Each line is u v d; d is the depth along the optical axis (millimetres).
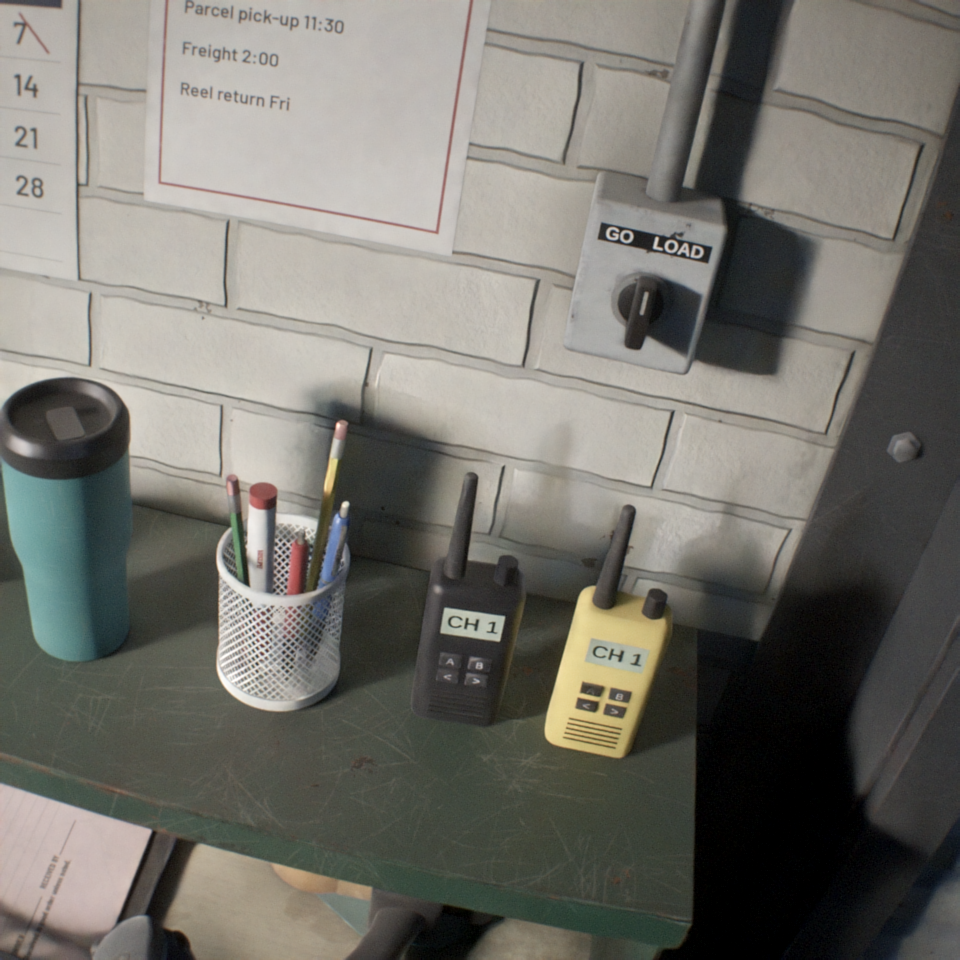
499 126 668
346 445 817
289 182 708
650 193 640
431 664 685
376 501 841
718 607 848
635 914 622
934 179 633
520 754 706
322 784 661
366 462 822
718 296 708
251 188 714
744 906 1027
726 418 757
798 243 680
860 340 709
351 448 817
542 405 773
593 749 709
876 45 603
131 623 744
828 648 844
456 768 688
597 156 670
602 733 699
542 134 667
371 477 829
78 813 941
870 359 707
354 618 785
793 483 777
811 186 658
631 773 706
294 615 658
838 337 710
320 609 694
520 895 625
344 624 778
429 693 700
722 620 854
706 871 1016
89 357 808
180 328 782
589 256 644
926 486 752
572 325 670
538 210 695
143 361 803
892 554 787
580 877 634
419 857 629
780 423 752
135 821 646
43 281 777
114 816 648
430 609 663
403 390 783
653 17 617
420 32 642
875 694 816
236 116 687
